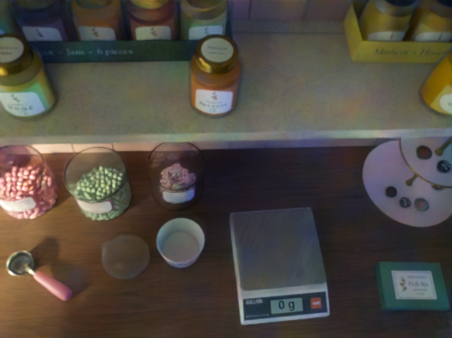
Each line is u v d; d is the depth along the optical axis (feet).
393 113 2.152
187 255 3.101
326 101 2.154
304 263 2.995
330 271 3.145
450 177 2.955
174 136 2.015
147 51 2.119
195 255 3.105
